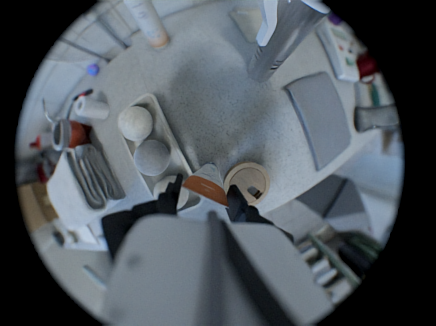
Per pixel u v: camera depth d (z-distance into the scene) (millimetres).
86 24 81
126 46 194
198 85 208
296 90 187
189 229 51
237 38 184
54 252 358
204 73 203
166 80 207
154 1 117
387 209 358
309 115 196
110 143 232
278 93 203
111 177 235
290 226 1241
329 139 205
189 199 240
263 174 212
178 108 216
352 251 587
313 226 1242
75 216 146
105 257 825
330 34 119
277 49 105
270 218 1223
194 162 232
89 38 116
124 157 236
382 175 563
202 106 214
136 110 160
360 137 202
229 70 200
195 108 215
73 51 113
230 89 207
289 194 236
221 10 166
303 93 190
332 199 554
